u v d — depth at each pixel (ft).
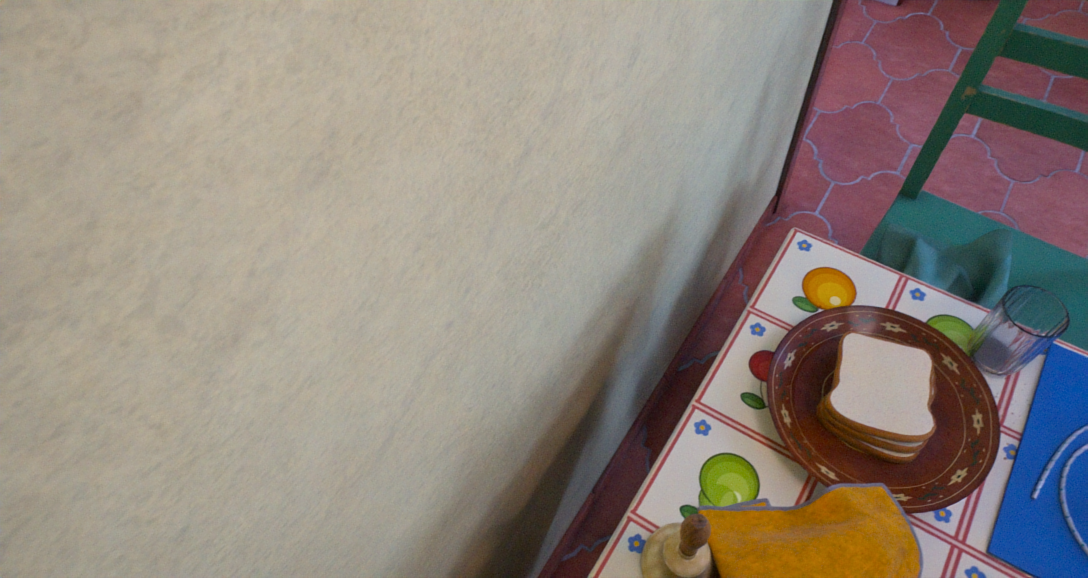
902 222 4.256
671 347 4.900
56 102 0.766
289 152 1.090
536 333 2.415
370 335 1.519
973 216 4.257
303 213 1.176
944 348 2.621
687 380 5.358
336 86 1.114
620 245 2.813
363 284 1.415
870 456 2.447
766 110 4.147
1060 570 2.230
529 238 2.018
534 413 2.801
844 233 6.070
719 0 2.543
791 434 2.468
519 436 2.764
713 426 2.571
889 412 2.401
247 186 1.047
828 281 2.901
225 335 1.143
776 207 6.139
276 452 1.407
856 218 6.156
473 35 1.366
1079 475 2.394
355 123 1.189
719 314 5.671
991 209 6.148
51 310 0.865
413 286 1.585
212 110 0.938
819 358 2.667
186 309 1.049
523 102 1.648
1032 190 6.244
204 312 1.082
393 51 1.192
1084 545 2.255
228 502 1.342
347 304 1.397
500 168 1.692
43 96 0.752
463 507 2.556
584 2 1.691
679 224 3.517
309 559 1.721
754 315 2.826
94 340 0.936
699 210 3.769
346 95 1.142
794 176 6.459
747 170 4.457
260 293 1.171
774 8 3.270
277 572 1.615
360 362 1.532
